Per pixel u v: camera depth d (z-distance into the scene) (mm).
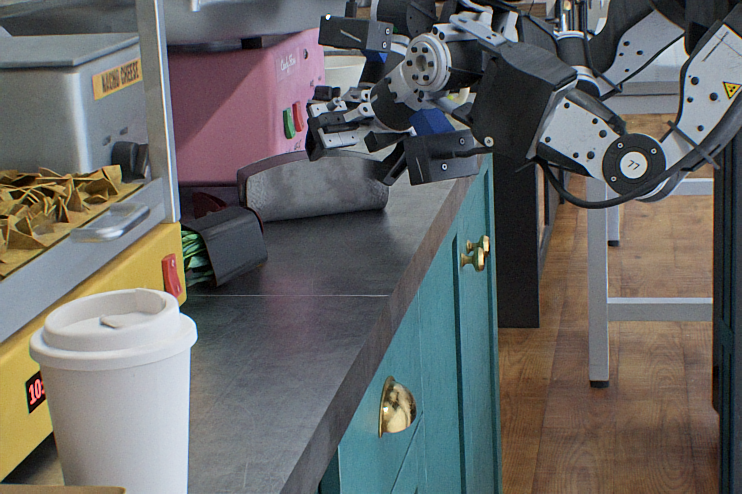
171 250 1237
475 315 2288
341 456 1217
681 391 3686
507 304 4246
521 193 4158
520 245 4196
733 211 1499
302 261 1443
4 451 910
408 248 1472
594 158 1337
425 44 1400
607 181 1329
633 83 3523
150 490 825
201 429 1014
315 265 1426
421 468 1660
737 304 1514
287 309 1286
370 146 1594
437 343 1857
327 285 1354
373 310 1270
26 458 979
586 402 3644
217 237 1347
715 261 3352
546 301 4501
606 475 3205
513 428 3499
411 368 1592
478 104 1407
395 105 1461
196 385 1104
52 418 827
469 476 2124
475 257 2027
